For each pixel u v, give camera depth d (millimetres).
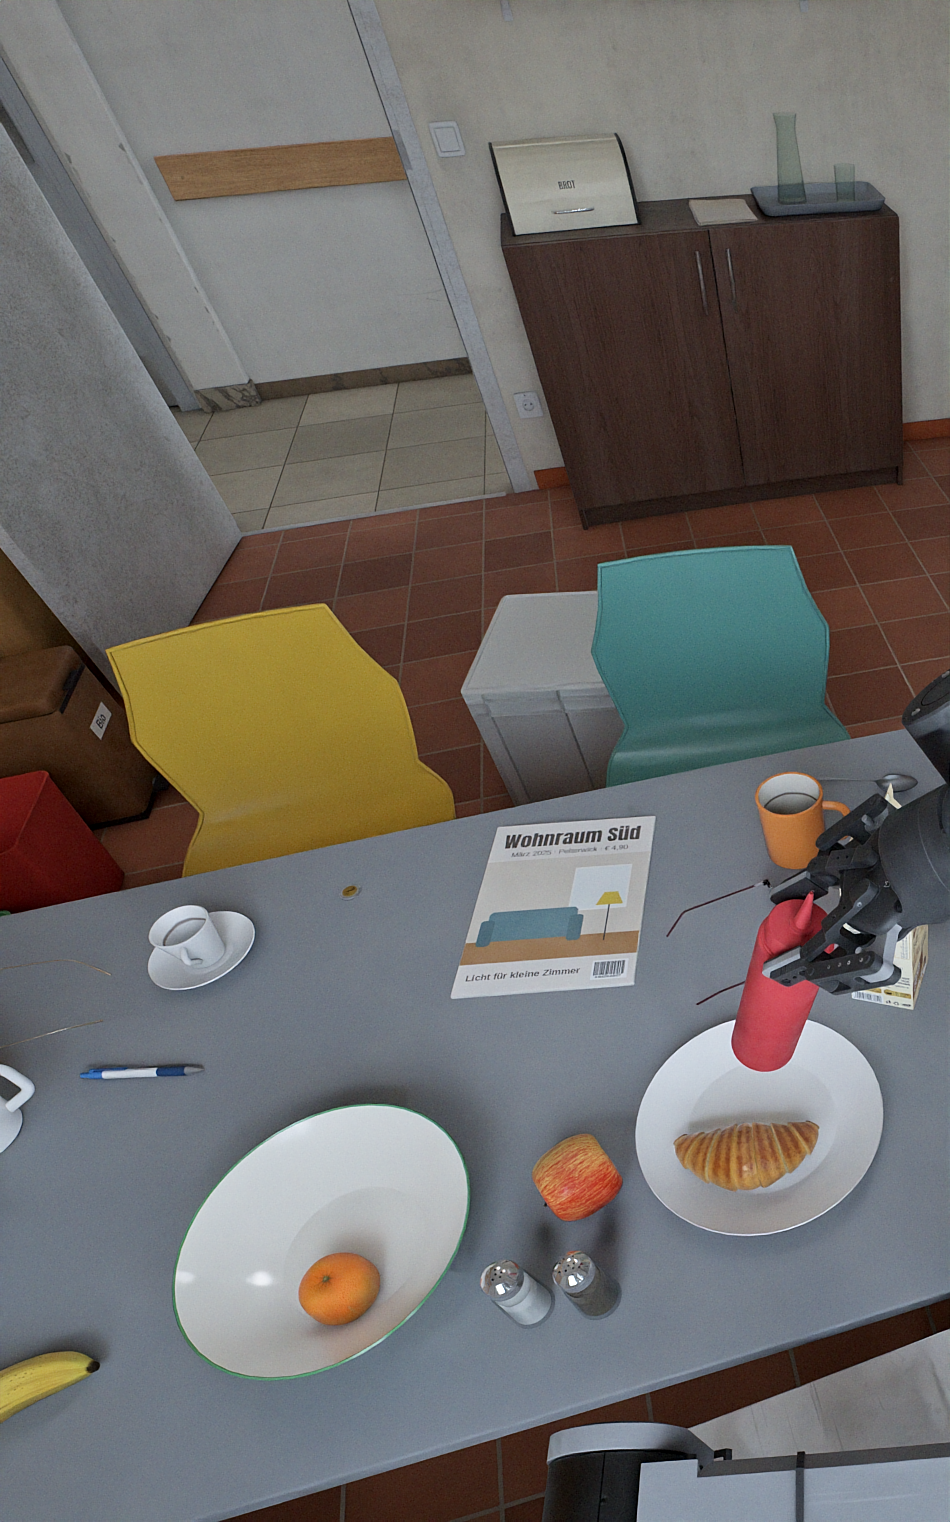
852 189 2859
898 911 535
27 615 2337
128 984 1011
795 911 611
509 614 2054
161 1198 855
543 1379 767
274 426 3713
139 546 2566
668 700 1674
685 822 1188
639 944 1060
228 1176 810
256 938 1057
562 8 2386
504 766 2044
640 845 1154
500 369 3009
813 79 2674
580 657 1951
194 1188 863
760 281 2717
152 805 2250
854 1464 370
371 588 2904
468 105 2478
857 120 2786
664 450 3012
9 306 2167
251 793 1541
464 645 2704
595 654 1567
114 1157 880
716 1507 353
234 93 3150
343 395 3920
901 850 514
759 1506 356
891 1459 374
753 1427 727
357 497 3304
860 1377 753
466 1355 777
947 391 3543
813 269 2735
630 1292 815
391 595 2878
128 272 3423
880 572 2989
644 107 2604
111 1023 978
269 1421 738
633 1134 912
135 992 1005
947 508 3279
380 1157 862
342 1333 762
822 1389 746
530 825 1173
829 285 2783
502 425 3137
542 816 1191
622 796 1217
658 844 1162
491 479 3395
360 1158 860
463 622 2781
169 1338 776
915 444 3621
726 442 3056
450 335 3946
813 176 2867
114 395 2522
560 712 1928
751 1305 811
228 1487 707
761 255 2664
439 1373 767
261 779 1540
